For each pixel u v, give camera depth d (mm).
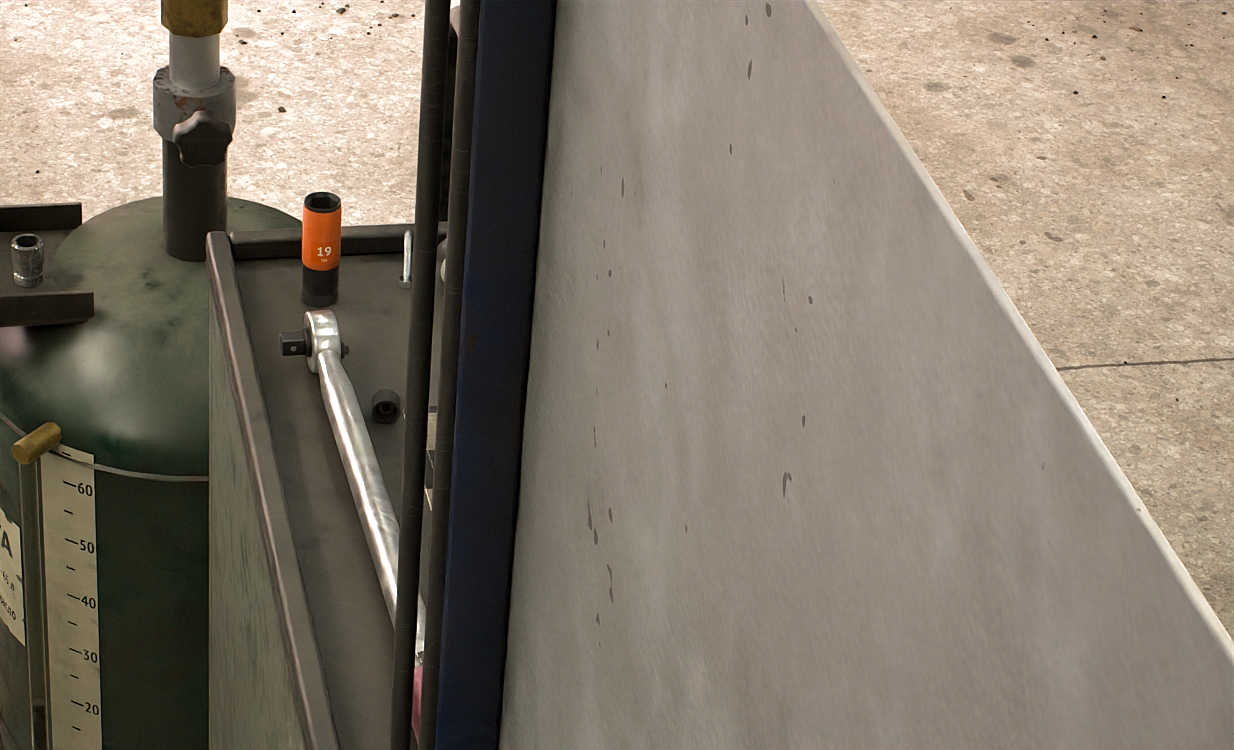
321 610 1586
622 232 858
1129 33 4422
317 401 1766
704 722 795
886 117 614
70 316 2223
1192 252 3832
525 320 998
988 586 565
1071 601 523
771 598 720
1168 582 480
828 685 676
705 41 751
